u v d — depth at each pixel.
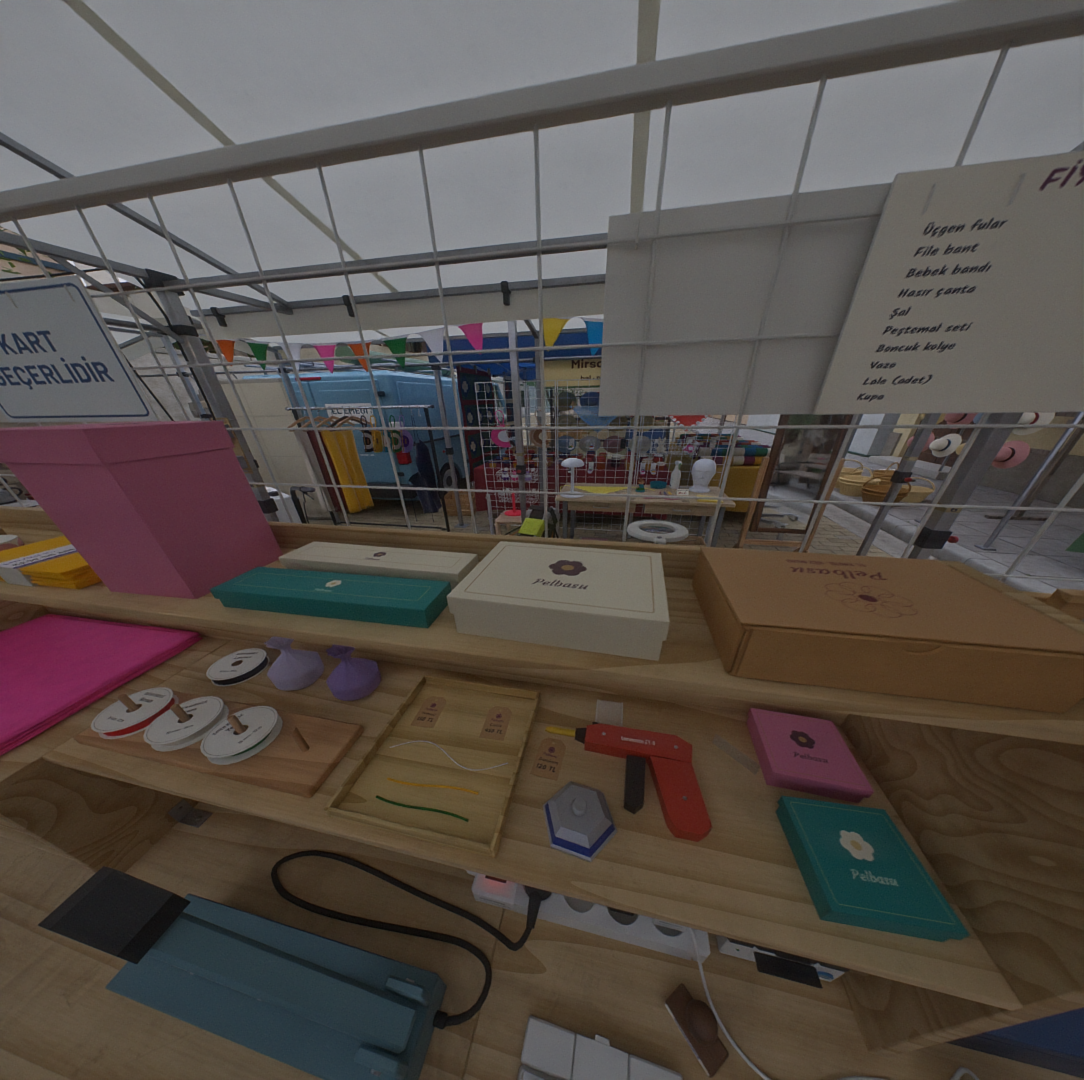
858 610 0.235
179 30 0.661
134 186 0.357
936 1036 0.297
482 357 2.806
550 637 0.273
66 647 0.589
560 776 0.389
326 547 0.418
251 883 0.495
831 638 0.212
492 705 0.477
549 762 0.403
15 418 0.556
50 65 0.728
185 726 0.426
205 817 0.574
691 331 0.337
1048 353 0.287
